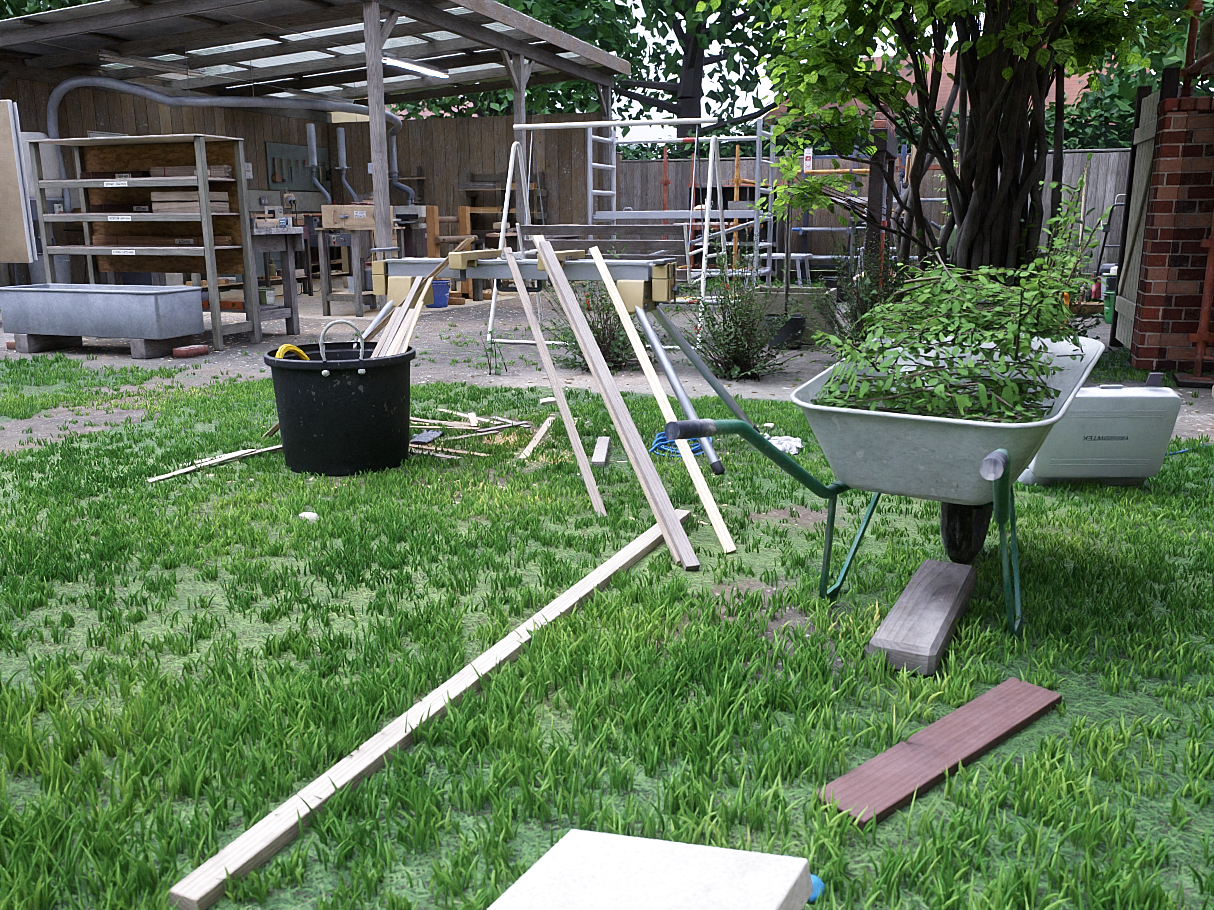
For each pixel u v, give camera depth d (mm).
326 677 2009
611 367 5985
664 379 5630
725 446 3991
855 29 5566
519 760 1632
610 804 1570
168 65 10958
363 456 3563
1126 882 1343
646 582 2518
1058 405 2414
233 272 7255
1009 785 1554
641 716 1762
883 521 3007
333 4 9551
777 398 5031
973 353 2116
